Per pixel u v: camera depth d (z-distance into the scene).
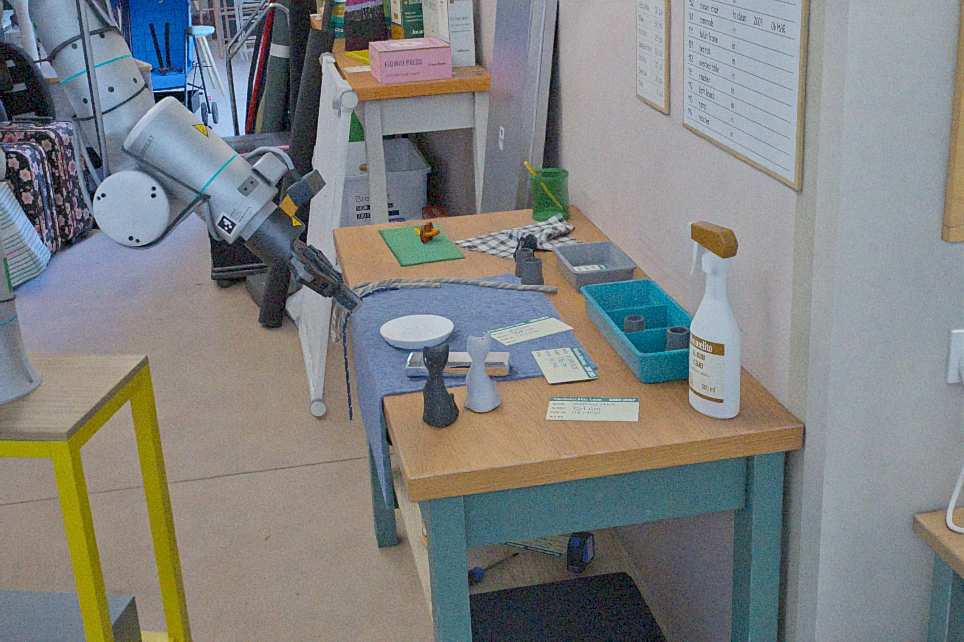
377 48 3.446
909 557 1.713
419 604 2.630
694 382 1.714
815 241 1.584
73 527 1.908
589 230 2.570
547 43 2.738
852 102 1.467
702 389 1.700
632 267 2.191
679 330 1.891
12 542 2.959
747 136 1.744
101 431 3.525
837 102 1.481
